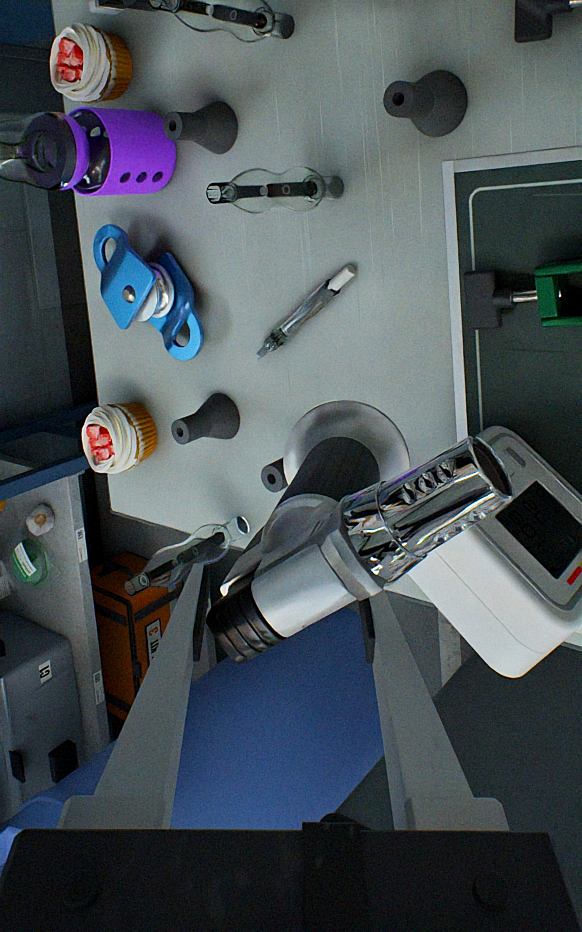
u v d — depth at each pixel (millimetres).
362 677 1620
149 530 1995
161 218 668
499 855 137
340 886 129
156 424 716
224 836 139
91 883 128
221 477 671
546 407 476
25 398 1982
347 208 546
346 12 522
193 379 674
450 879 133
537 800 1058
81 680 1670
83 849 136
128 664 1810
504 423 495
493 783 1098
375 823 1049
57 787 1324
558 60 440
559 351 465
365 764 1513
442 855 137
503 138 467
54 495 1624
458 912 128
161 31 634
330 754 1464
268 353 614
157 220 672
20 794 1565
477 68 471
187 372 678
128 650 1801
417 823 156
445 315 510
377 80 515
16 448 1961
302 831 140
